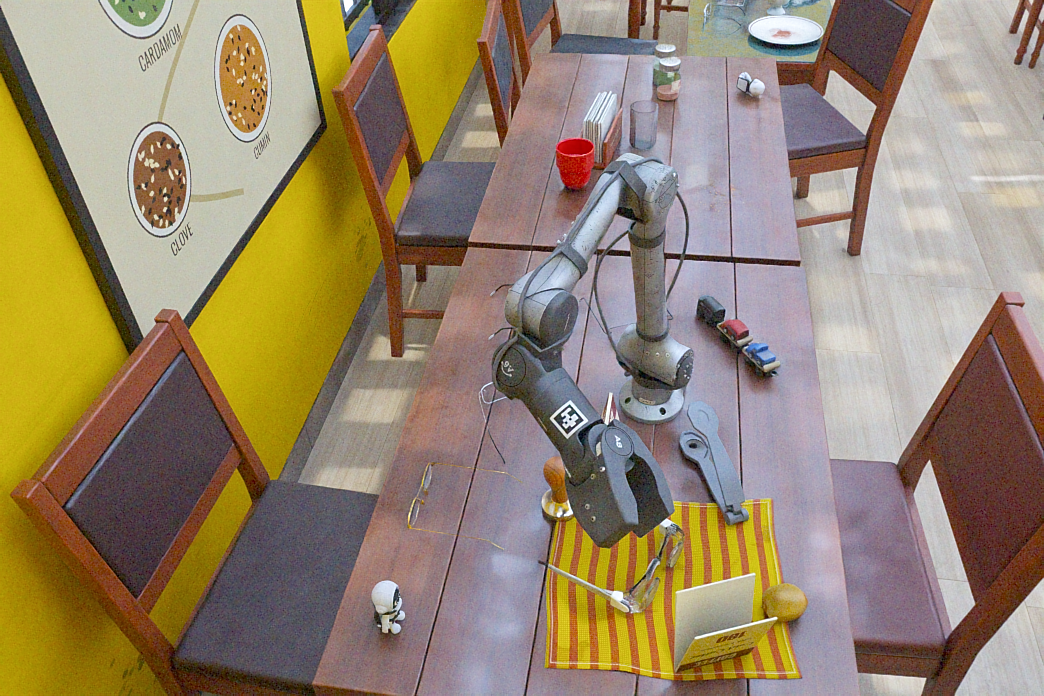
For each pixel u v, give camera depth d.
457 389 1.506
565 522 1.283
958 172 3.383
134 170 1.505
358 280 2.734
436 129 3.514
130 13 1.461
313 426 2.440
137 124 1.504
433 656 1.134
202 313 1.808
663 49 2.292
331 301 2.520
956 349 2.635
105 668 1.566
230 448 1.672
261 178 1.980
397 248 2.454
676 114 2.226
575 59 2.505
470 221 2.444
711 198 1.924
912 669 1.492
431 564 1.241
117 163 1.457
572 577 1.176
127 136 1.478
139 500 1.421
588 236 1.048
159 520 1.468
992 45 4.231
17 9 1.211
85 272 1.429
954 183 3.325
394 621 1.163
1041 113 3.703
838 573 1.200
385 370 2.680
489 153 3.661
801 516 1.274
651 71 2.423
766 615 1.155
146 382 1.440
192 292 1.723
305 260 2.313
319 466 2.399
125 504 1.390
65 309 1.388
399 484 1.354
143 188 1.535
